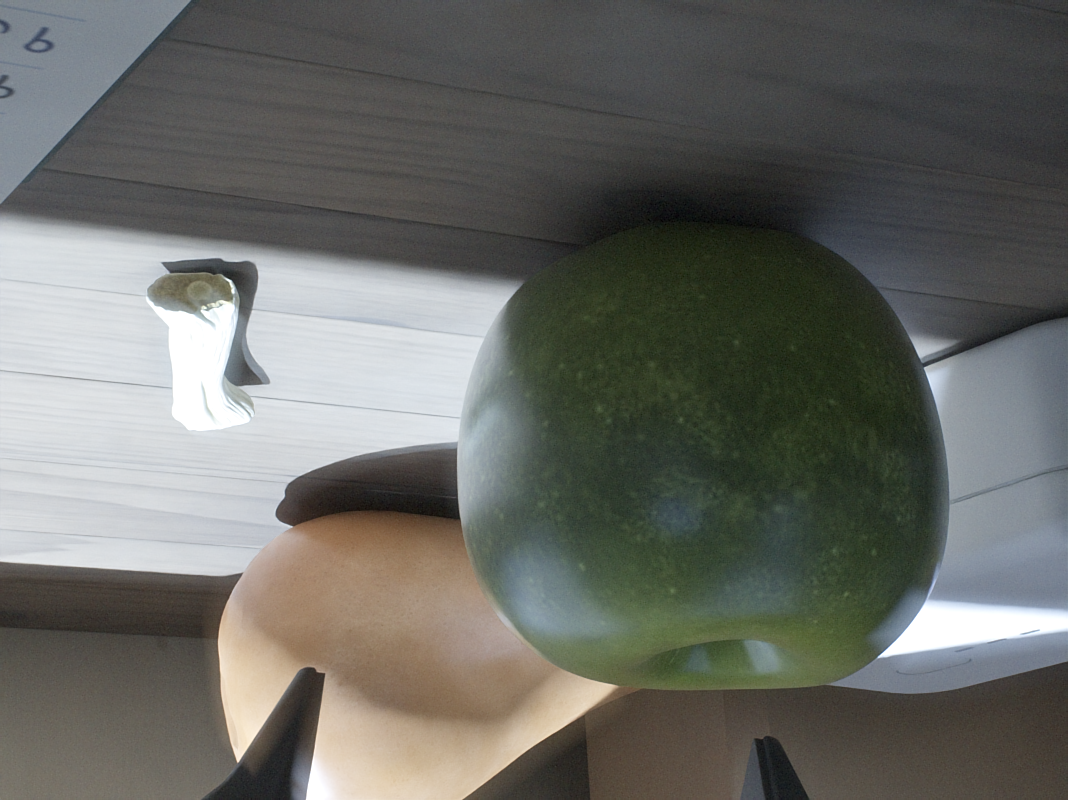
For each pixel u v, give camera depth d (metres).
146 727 0.605
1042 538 0.402
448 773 0.480
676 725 0.565
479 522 0.347
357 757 0.469
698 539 0.325
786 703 0.542
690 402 0.329
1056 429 0.403
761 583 0.328
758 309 0.337
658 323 0.335
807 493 0.327
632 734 0.589
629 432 0.329
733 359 0.331
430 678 0.470
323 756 0.469
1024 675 0.569
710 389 0.329
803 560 0.328
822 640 0.339
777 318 0.336
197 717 0.612
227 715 0.499
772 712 0.540
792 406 0.330
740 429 0.327
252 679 0.472
